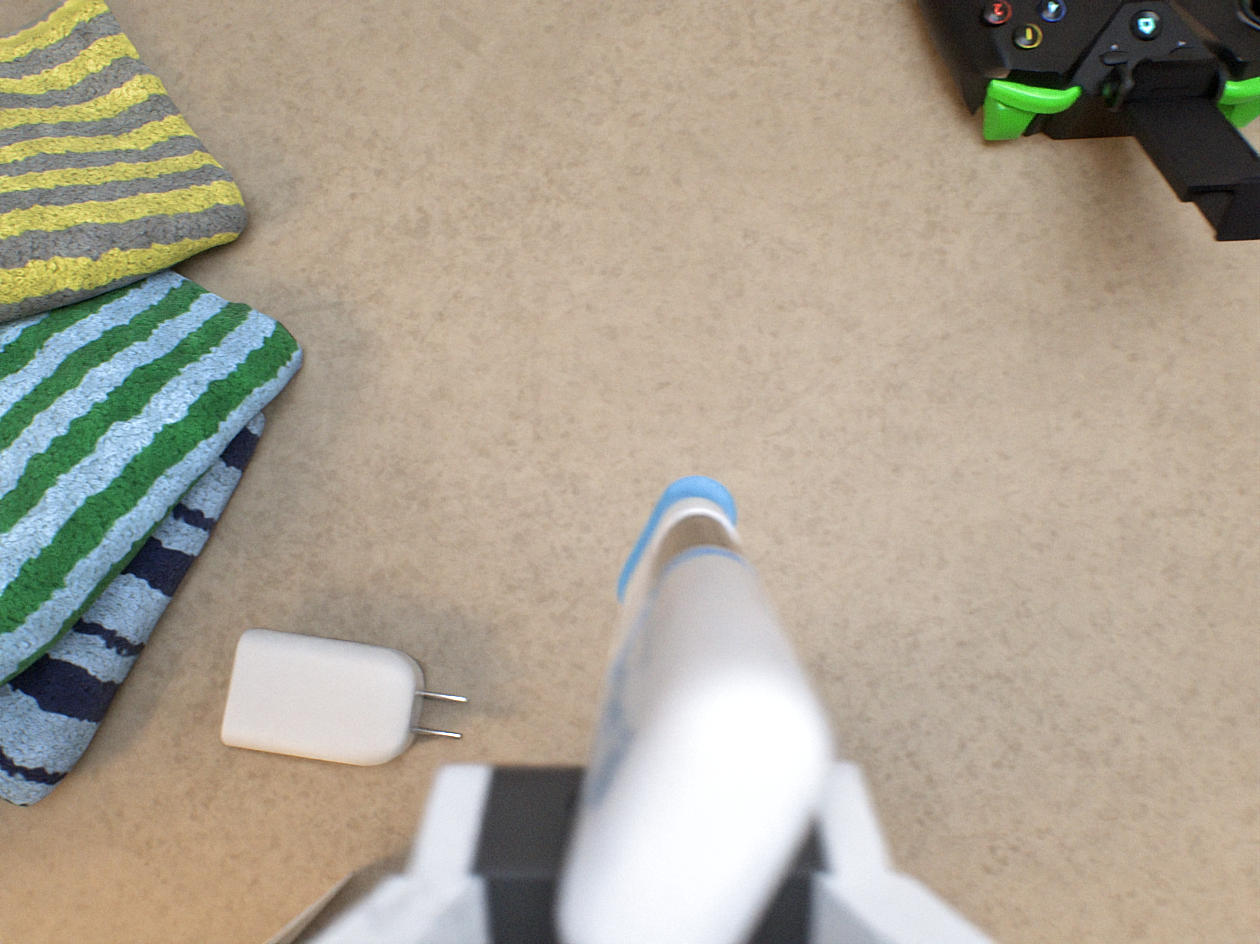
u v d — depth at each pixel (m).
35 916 0.365
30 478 0.326
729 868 0.068
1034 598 0.373
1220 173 0.322
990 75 0.369
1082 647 0.370
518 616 0.377
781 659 0.078
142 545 0.349
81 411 0.337
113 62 0.407
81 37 0.409
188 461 0.348
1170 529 0.376
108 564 0.334
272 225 0.404
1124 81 0.349
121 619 0.357
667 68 0.410
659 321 0.394
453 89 0.411
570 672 0.374
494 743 0.370
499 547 0.382
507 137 0.407
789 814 0.069
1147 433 0.382
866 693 0.370
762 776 0.068
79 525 0.326
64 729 0.350
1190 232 0.394
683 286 0.396
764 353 0.391
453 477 0.386
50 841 0.369
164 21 0.420
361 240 0.402
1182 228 0.394
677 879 0.068
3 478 0.327
